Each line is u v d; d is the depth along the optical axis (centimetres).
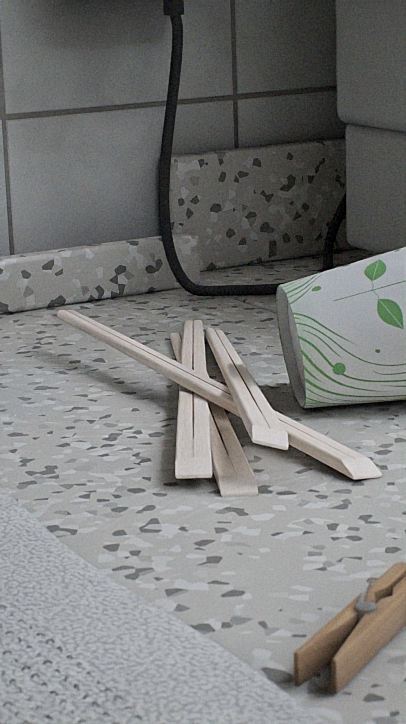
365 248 97.0
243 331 84.0
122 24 94.9
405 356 67.5
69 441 66.8
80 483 61.6
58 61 93.5
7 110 92.6
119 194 97.0
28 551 53.6
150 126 97.1
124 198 97.2
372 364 67.6
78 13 93.5
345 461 61.1
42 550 53.6
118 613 48.5
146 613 48.4
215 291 91.6
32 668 45.3
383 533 55.5
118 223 97.4
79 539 55.9
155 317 87.7
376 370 67.8
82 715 42.5
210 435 65.3
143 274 93.1
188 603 50.3
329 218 102.5
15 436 67.7
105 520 57.7
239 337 82.8
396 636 47.5
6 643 46.9
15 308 89.7
